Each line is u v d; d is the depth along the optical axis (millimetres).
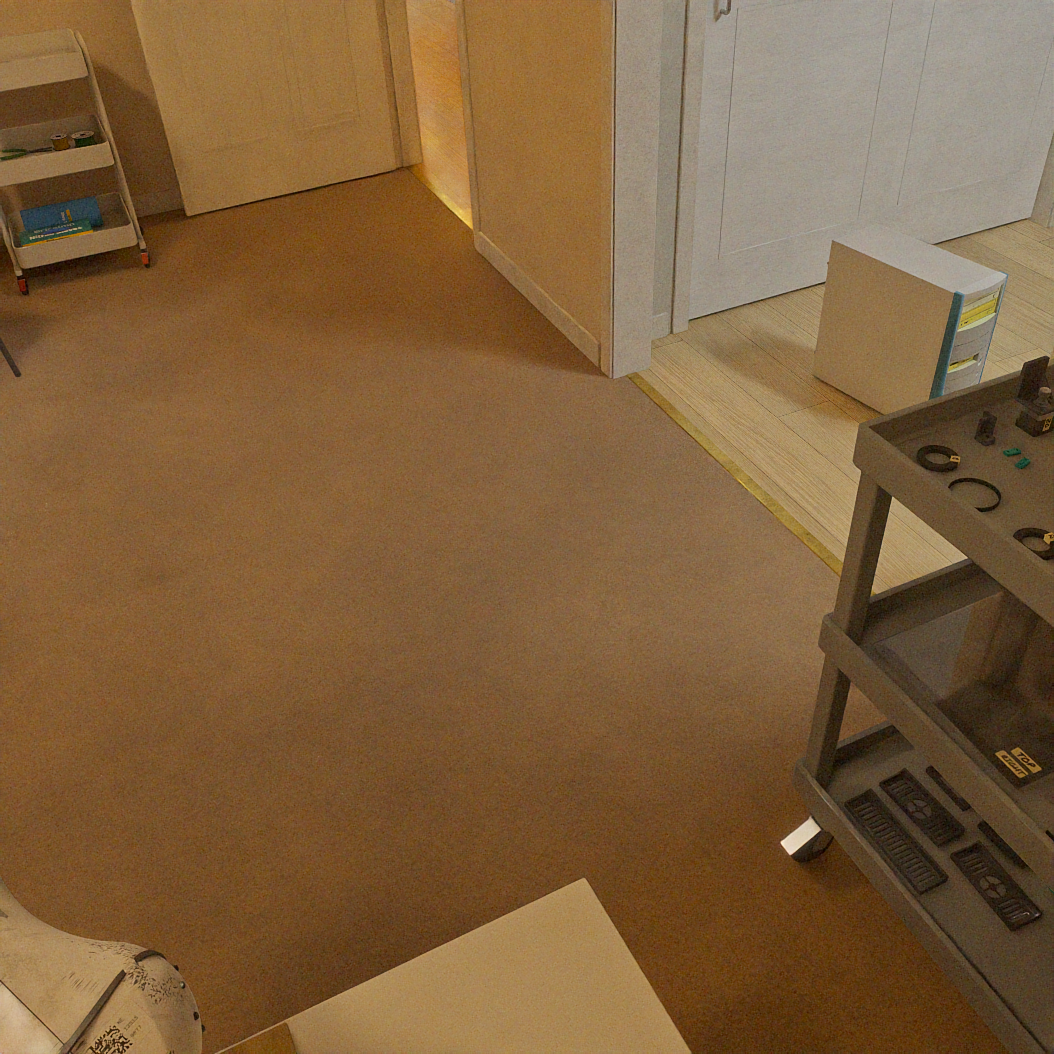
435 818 1970
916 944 1740
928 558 2465
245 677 2268
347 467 2847
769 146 3114
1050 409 1343
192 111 3981
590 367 3191
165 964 612
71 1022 559
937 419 1383
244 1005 1710
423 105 5149
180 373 3270
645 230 2882
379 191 4331
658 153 2936
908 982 1691
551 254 3276
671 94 2849
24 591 2515
